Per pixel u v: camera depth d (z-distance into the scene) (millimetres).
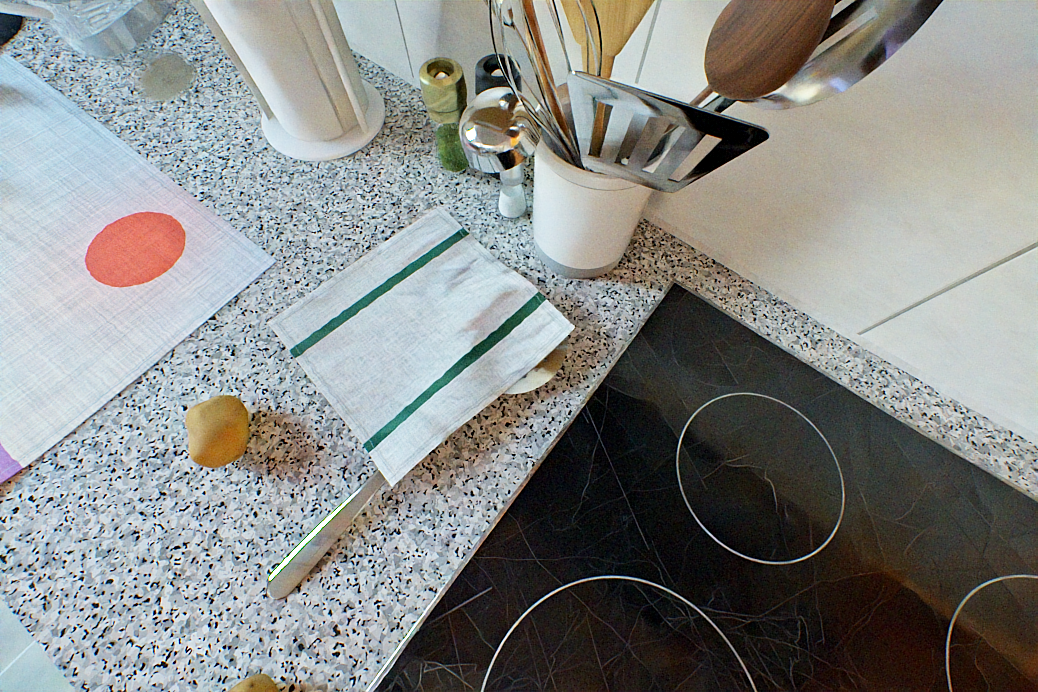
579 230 365
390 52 536
